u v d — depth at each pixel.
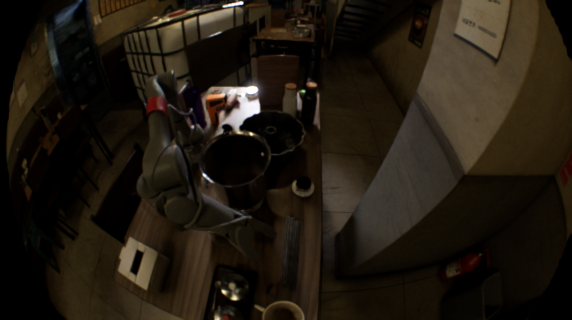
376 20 3.144
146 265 0.360
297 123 0.818
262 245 0.547
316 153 0.827
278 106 1.047
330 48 3.450
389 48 2.793
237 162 0.663
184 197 0.292
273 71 0.911
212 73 1.510
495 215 0.460
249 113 0.991
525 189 0.334
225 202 0.542
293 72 0.926
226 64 1.625
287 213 0.632
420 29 1.796
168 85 0.366
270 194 0.678
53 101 0.907
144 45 1.148
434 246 0.624
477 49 0.223
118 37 1.943
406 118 0.548
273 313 0.383
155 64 1.234
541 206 0.344
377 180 0.741
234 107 1.024
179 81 1.286
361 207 0.881
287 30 2.351
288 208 0.645
